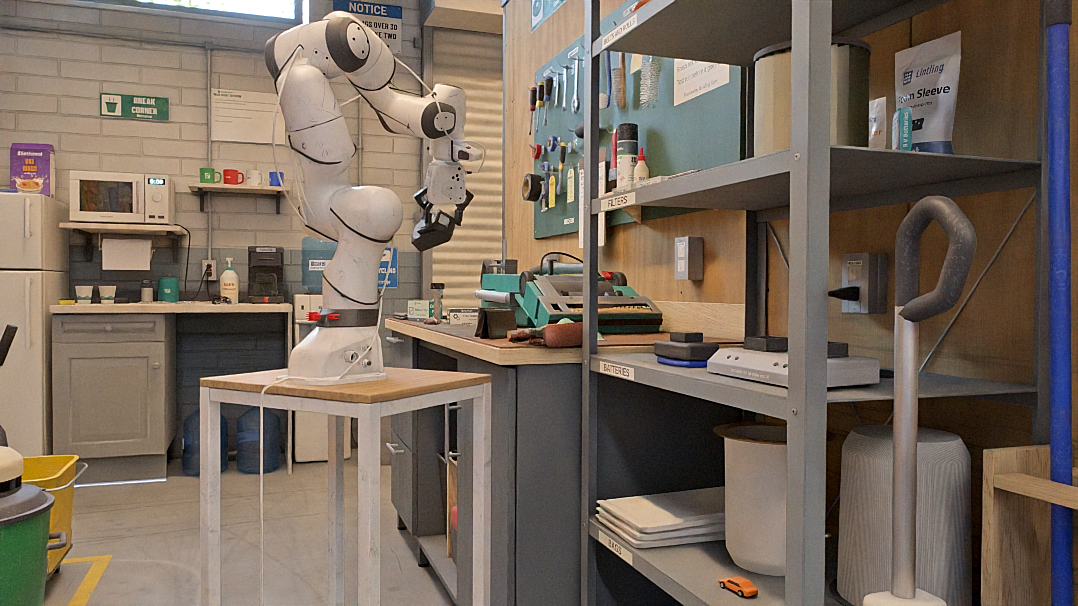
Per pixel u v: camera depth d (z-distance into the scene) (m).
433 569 2.814
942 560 1.197
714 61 1.831
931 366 1.416
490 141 5.106
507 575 1.730
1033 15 1.228
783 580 1.373
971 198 1.336
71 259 4.376
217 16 4.585
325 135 1.509
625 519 1.572
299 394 1.436
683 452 1.866
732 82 1.977
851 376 1.159
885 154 1.098
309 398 1.427
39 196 3.782
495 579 1.816
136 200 4.092
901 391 0.968
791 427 1.062
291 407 1.449
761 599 1.288
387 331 4.964
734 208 1.844
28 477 2.771
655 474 1.843
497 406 1.800
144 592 2.587
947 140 1.259
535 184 3.254
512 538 1.731
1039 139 1.209
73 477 2.759
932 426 1.414
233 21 4.614
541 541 1.751
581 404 1.777
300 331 4.574
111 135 4.432
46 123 4.323
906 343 0.964
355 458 4.628
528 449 1.737
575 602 1.782
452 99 1.935
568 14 3.084
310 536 3.178
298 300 4.442
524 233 3.601
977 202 1.325
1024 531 1.134
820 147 1.037
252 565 2.844
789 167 1.072
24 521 1.938
